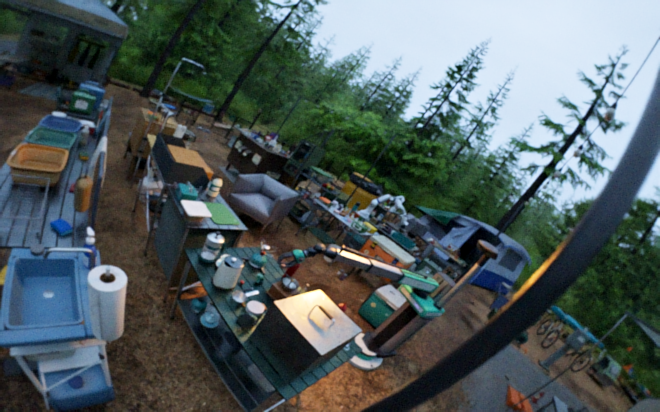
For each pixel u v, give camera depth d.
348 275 3.523
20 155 0.741
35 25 2.355
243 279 1.323
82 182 0.758
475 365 0.179
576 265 0.146
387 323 2.174
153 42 9.002
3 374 0.412
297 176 4.302
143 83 9.011
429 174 12.812
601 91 7.568
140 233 1.996
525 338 4.060
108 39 4.193
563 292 0.152
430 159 12.715
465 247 10.293
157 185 2.319
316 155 4.337
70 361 0.615
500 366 3.051
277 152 4.478
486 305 5.753
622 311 7.988
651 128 0.109
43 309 0.465
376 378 1.916
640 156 0.117
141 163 2.909
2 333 0.269
